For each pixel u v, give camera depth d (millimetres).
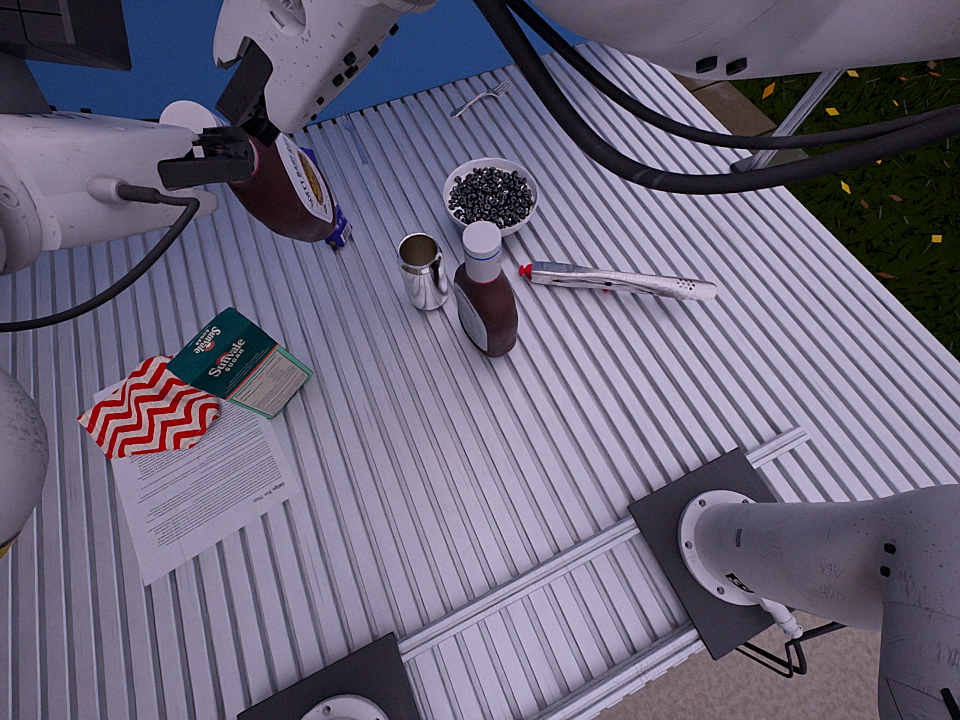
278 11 163
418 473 529
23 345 602
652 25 86
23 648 453
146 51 589
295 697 415
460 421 555
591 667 446
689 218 702
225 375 432
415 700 435
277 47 170
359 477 526
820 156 116
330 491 528
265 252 668
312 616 470
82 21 143
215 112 697
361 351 597
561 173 736
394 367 587
